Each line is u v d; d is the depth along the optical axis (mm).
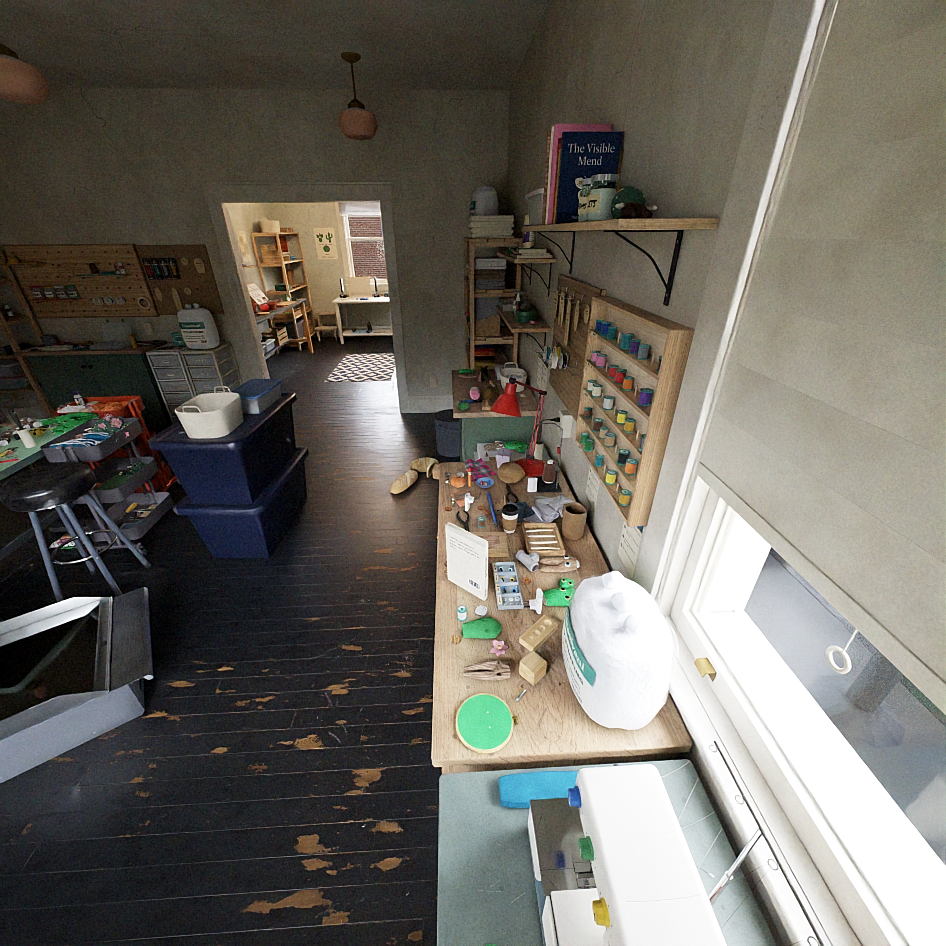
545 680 1106
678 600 1154
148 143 3525
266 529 2556
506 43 2615
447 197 3816
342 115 2846
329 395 5307
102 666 1788
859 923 650
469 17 2295
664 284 1051
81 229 3794
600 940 622
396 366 4518
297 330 7208
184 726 1747
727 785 833
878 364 550
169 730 1733
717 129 859
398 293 4168
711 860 788
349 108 2849
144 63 2874
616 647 901
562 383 2023
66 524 2306
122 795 1533
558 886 684
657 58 1089
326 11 2221
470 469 2074
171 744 1685
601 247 1524
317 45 2621
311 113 3484
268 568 2568
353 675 1942
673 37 1011
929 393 492
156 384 4163
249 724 1752
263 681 1920
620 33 1307
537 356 2697
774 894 699
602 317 1485
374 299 7574
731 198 797
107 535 2595
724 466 867
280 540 2787
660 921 540
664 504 1088
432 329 4369
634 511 1195
